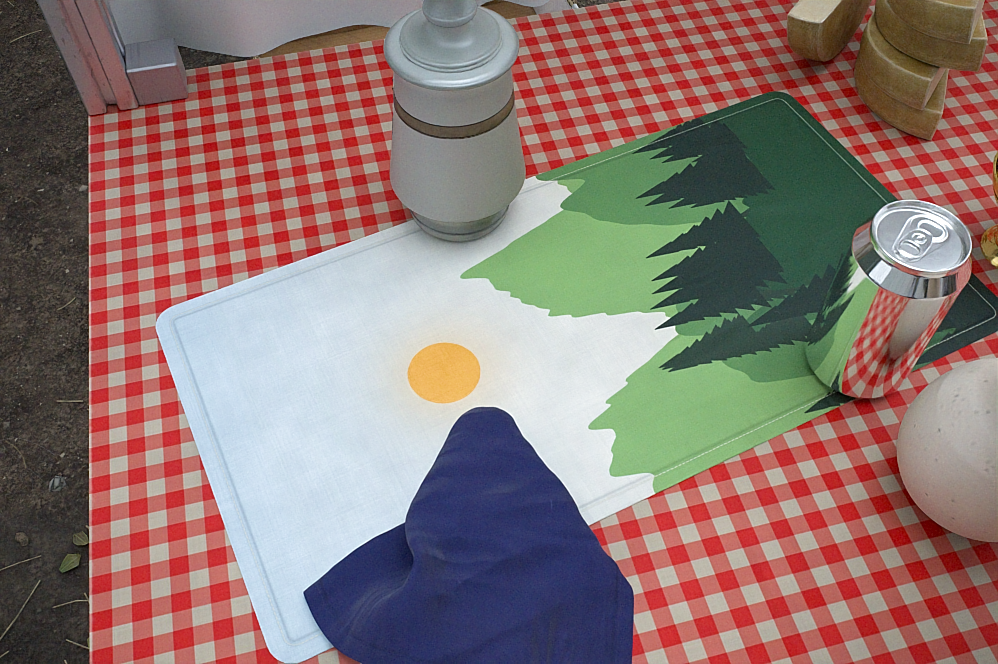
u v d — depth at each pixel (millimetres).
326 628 515
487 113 594
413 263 677
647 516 563
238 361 627
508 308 653
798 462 585
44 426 1532
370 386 616
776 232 694
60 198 1830
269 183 725
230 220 702
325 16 821
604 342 636
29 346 1624
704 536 556
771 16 846
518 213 705
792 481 577
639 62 809
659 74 800
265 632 522
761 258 680
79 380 1584
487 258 680
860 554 549
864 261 529
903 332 542
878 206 709
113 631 523
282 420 601
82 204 1820
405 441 592
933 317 534
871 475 579
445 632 495
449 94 575
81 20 711
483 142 608
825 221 701
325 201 714
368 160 739
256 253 684
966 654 516
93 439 594
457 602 504
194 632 523
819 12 740
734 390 614
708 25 839
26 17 2161
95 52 735
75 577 1385
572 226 698
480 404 608
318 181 726
